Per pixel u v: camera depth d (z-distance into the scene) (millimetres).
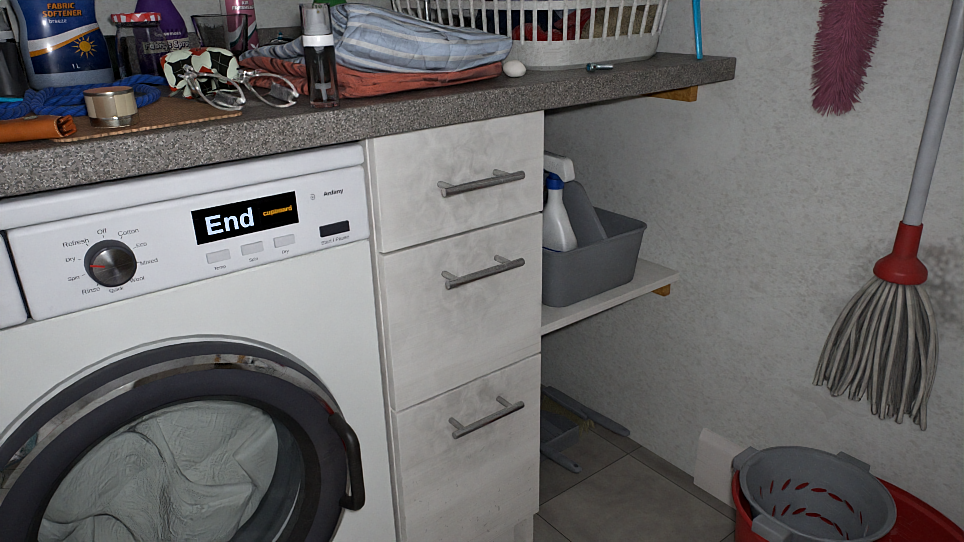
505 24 1132
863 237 1110
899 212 1057
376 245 927
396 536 1134
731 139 1255
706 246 1358
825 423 1249
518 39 1085
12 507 702
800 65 1121
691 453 1531
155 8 1058
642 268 1448
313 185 841
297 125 756
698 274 1391
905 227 1000
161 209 742
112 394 729
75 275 710
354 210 886
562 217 1261
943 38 954
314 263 881
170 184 740
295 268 866
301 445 920
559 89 973
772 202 1222
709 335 1408
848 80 1008
